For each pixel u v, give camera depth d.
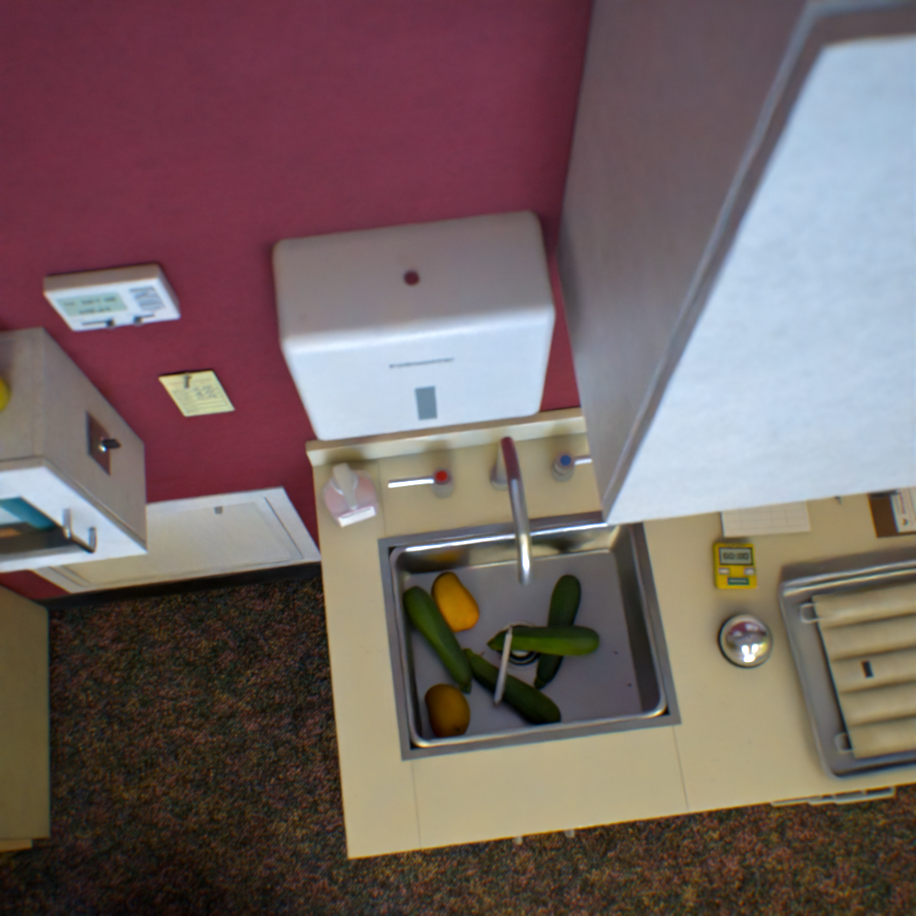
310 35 0.876
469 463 1.819
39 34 0.837
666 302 0.762
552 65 0.950
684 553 1.764
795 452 0.998
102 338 1.331
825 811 2.446
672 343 0.770
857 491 1.169
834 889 2.394
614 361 0.986
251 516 2.121
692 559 1.761
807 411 0.889
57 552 1.575
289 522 2.180
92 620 2.611
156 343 1.362
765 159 0.532
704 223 0.644
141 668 2.572
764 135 0.529
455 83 0.956
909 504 1.781
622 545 1.851
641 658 1.806
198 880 2.420
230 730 2.523
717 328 0.704
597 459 1.154
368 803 1.648
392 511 1.794
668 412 0.848
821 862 2.412
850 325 0.728
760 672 1.701
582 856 2.424
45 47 0.851
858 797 1.745
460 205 1.147
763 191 0.548
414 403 1.310
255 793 2.478
